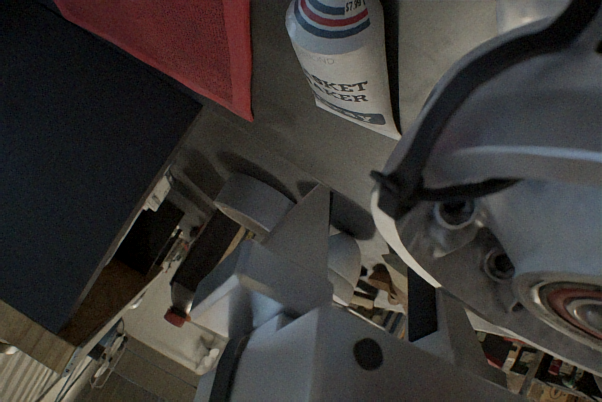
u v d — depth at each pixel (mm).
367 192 392
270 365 88
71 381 4714
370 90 200
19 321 353
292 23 169
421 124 57
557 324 96
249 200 546
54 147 375
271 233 121
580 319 86
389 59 210
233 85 322
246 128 408
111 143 389
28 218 364
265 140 411
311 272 106
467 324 140
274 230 121
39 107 375
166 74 388
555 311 91
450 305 141
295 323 88
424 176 67
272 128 374
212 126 457
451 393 90
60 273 367
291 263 103
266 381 86
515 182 59
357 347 80
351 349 81
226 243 752
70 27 387
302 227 119
